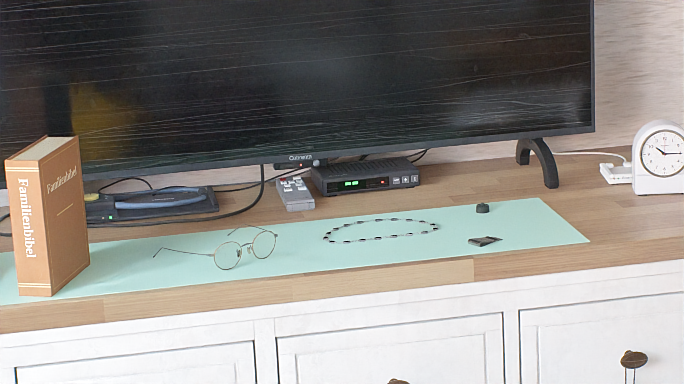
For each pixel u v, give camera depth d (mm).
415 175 2793
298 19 2691
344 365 2432
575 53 2796
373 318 2422
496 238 2487
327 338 2415
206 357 2387
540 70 2792
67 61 2638
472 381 2477
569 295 2472
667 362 2531
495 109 2794
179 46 2666
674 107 3017
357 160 2929
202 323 2369
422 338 2446
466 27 2748
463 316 2456
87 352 2353
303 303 2390
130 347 2363
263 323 2392
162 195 2811
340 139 2757
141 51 2656
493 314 2458
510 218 2600
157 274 2417
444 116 2781
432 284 2416
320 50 2711
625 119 3005
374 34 2722
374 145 2771
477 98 2783
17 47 2618
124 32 2644
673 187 2679
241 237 2575
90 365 2358
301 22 2694
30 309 2312
